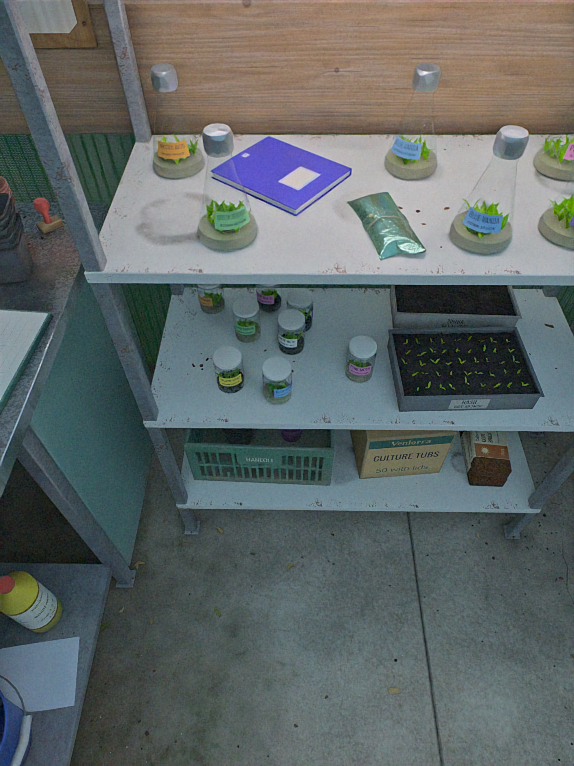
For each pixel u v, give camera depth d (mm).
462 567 1572
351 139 1086
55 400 1045
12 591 1142
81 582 1372
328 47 989
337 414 1167
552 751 1289
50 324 984
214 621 1484
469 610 1495
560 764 1273
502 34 967
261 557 1596
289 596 1524
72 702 1203
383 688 1377
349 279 829
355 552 1603
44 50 1002
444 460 1485
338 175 971
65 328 1020
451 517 1670
